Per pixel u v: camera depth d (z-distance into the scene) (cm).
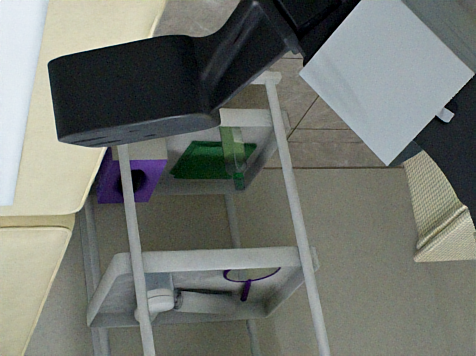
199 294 208.4
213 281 207.1
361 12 27.5
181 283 204.9
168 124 29.8
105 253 233.6
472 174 27.0
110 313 213.7
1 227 117.4
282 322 240.0
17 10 76.9
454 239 180.1
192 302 206.1
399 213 265.9
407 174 193.6
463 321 244.9
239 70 30.4
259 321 238.2
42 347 218.2
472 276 241.1
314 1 28.8
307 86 238.1
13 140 96.1
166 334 229.1
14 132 94.7
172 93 28.6
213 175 231.7
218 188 236.8
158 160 206.1
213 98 30.5
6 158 99.3
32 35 80.4
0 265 126.0
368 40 27.6
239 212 250.3
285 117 210.9
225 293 214.5
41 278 132.8
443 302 253.9
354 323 246.1
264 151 225.1
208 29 208.4
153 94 28.6
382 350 245.1
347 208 261.3
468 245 184.8
